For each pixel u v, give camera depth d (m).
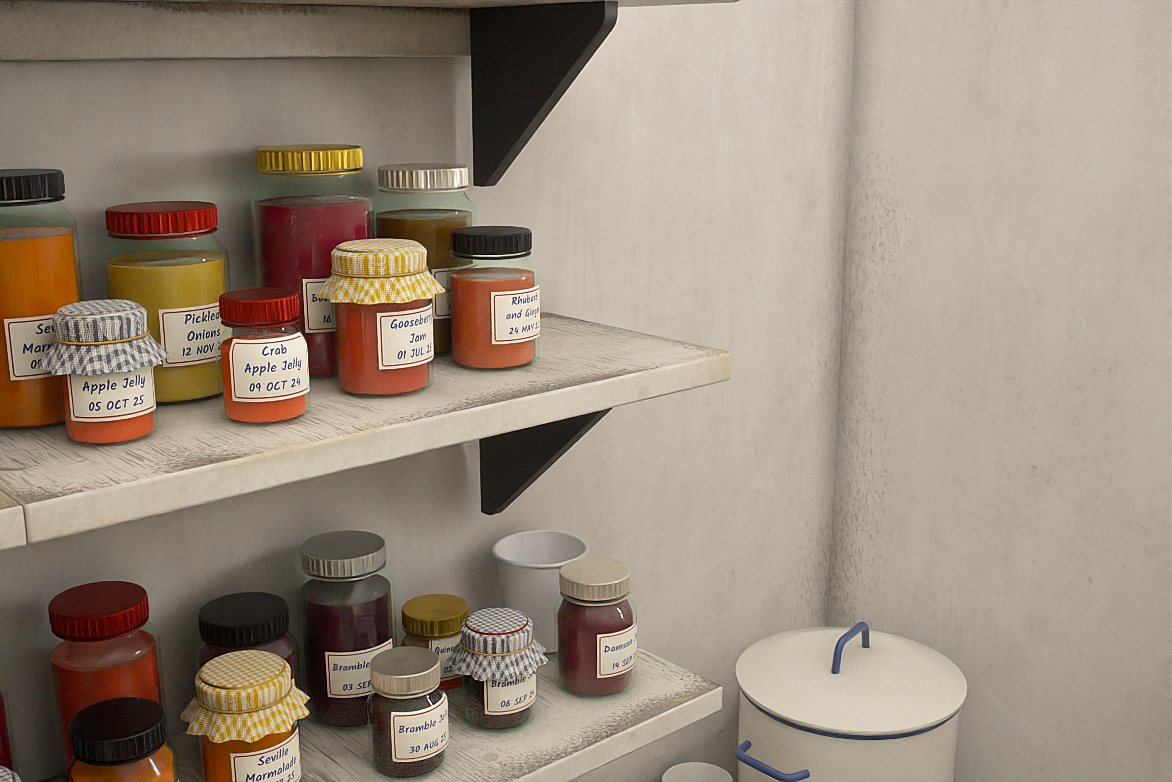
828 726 1.283
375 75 1.068
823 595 1.628
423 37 1.068
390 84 1.079
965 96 1.375
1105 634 1.354
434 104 1.111
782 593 1.570
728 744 1.555
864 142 1.482
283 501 1.084
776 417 1.500
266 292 0.856
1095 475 1.334
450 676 1.116
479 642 1.037
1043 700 1.424
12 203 0.804
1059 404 1.352
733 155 1.371
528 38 1.042
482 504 1.199
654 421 1.365
